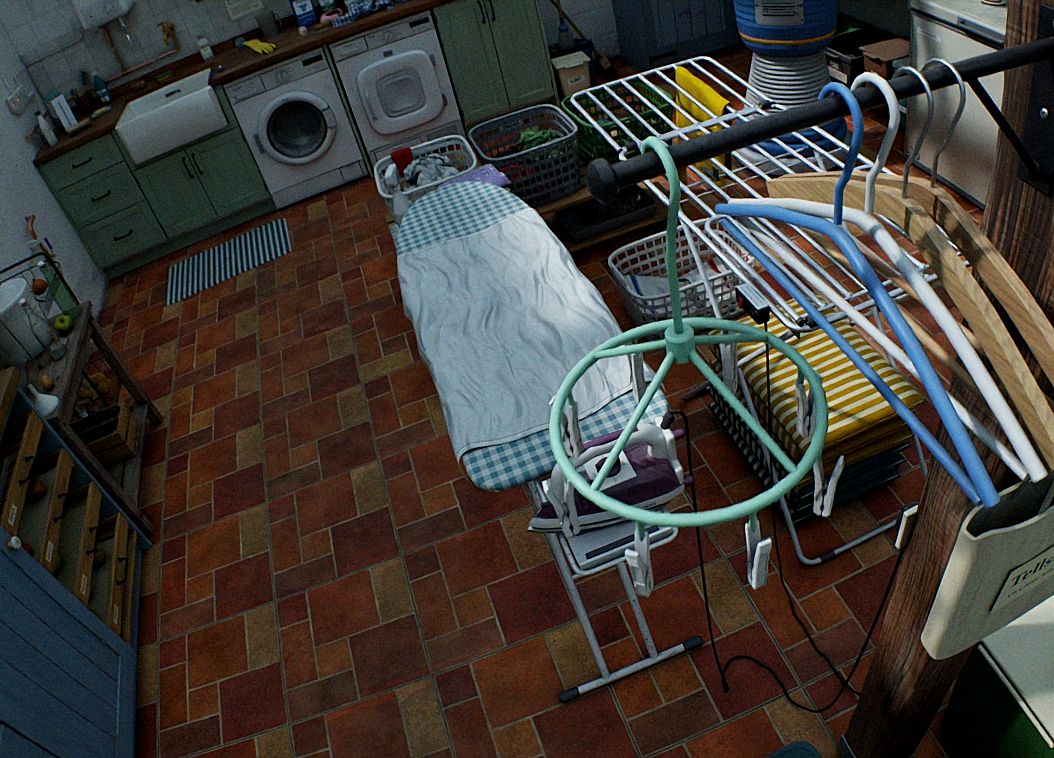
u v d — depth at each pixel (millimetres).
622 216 3241
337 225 4099
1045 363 491
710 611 2026
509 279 1747
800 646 1887
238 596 2395
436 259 1878
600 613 2097
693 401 2605
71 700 1747
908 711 1251
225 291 3864
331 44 3903
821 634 1896
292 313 3553
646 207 3255
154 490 2859
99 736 1798
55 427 2266
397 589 2298
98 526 2474
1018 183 605
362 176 4453
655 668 1940
